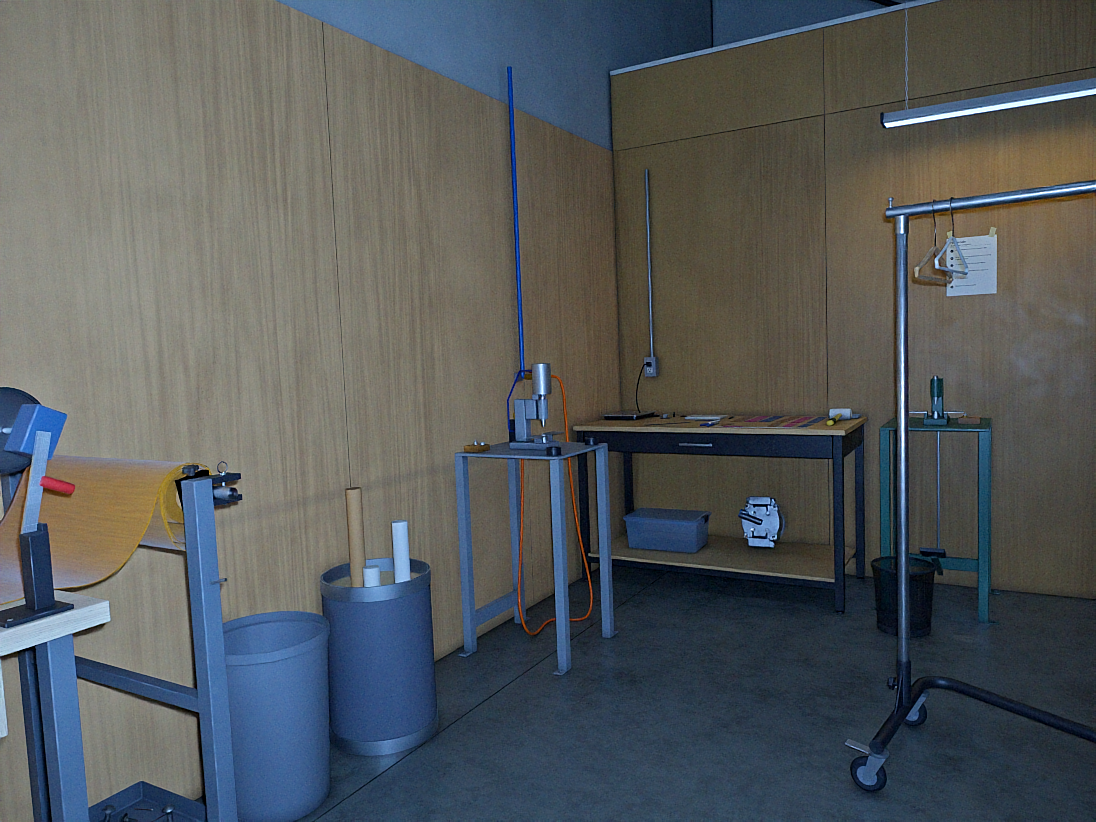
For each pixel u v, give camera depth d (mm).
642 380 4797
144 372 2193
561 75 4240
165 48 2242
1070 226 3664
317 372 2741
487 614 3494
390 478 3068
